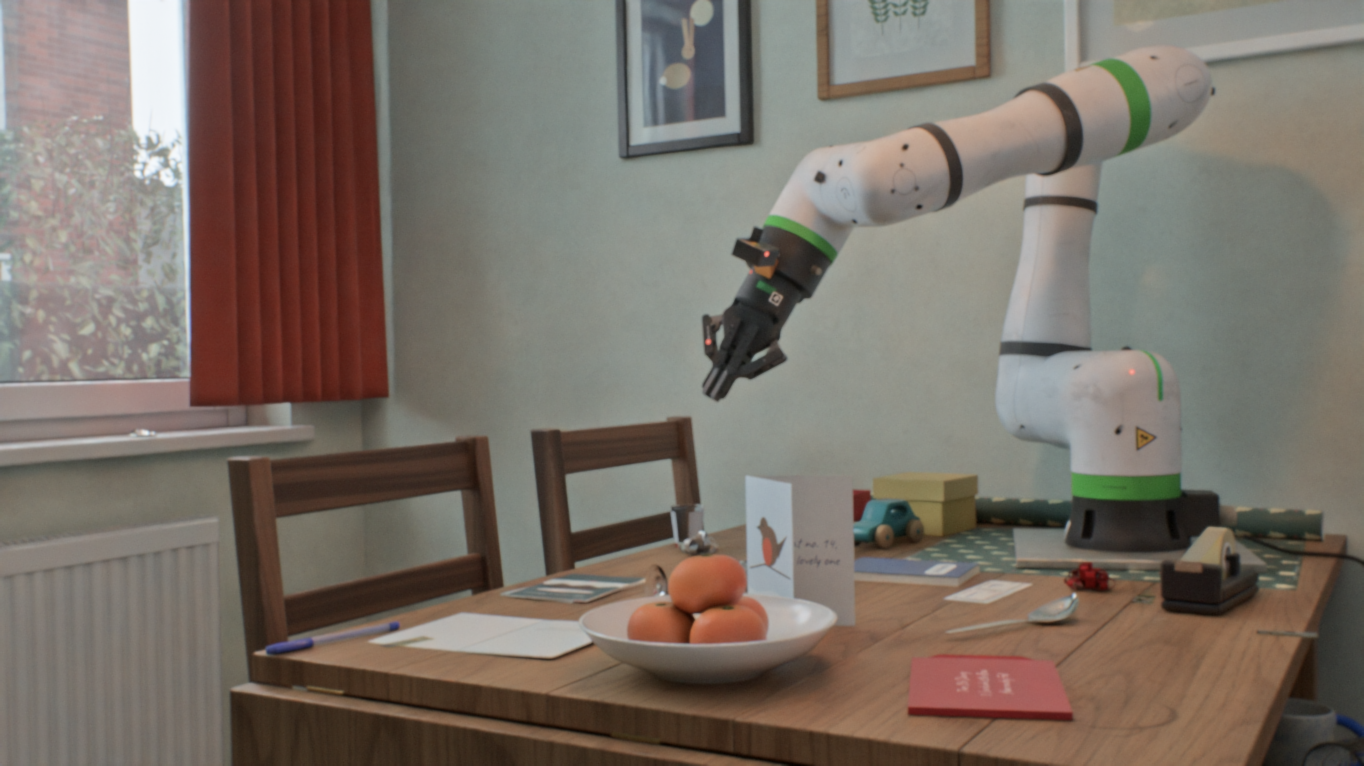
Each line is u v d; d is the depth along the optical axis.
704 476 2.348
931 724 0.914
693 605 1.067
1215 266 1.900
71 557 2.075
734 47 2.284
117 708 2.146
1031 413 1.752
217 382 2.336
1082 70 1.615
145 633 2.197
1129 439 1.606
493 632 1.257
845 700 0.983
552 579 1.565
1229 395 1.895
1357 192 1.805
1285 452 1.860
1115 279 1.972
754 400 2.292
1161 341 1.941
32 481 2.125
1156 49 1.645
